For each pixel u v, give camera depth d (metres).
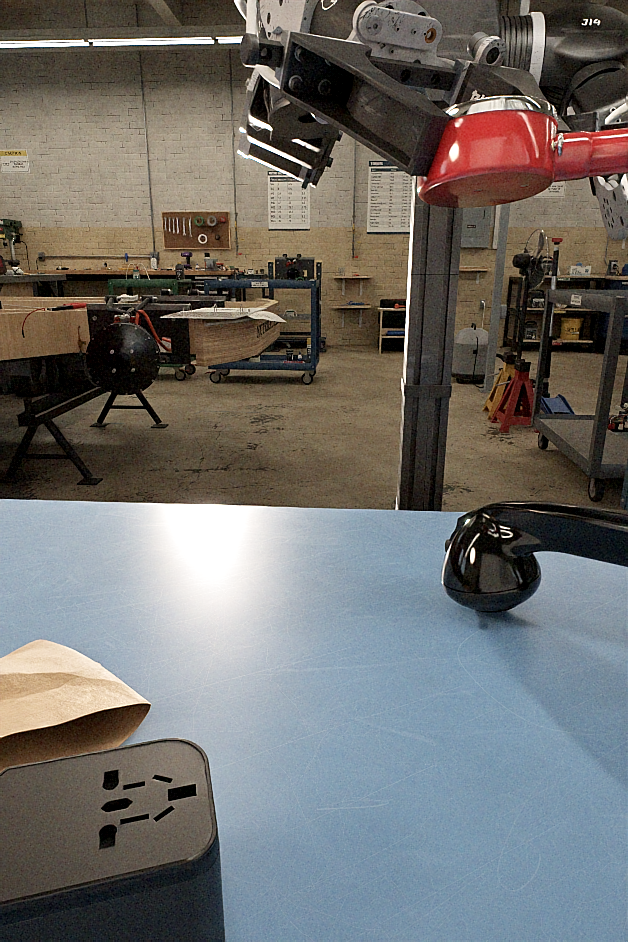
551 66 0.678
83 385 2.992
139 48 5.923
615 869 0.231
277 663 0.350
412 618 0.395
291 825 0.248
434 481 0.868
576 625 0.388
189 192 7.331
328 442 3.451
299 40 0.275
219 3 6.706
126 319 2.446
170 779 0.205
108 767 0.209
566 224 7.158
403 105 0.270
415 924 0.211
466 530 0.389
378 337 7.375
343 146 7.062
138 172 7.301
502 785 0.268
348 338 7.741
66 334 2.689
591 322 7.422
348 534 0.519
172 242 7.500
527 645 0.367
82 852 0.179
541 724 0.304
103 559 0.473
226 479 2.845
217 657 0.355
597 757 0.283
